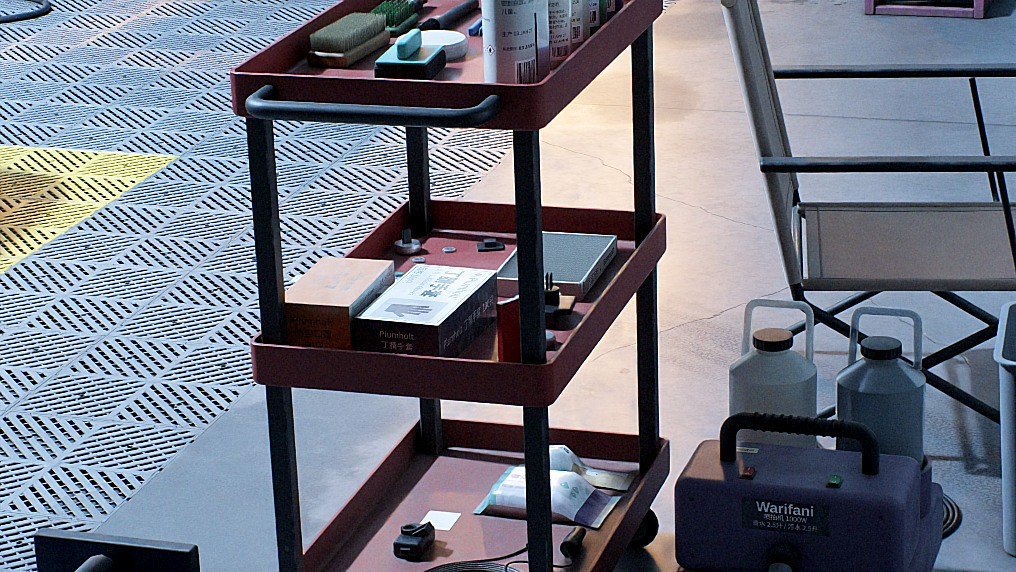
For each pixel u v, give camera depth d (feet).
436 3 12.009
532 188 10.031
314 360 10.534
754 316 15.759
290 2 24.966
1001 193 12.886
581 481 12.196
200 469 13.728
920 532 11.435
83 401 14.768
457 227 12.508
